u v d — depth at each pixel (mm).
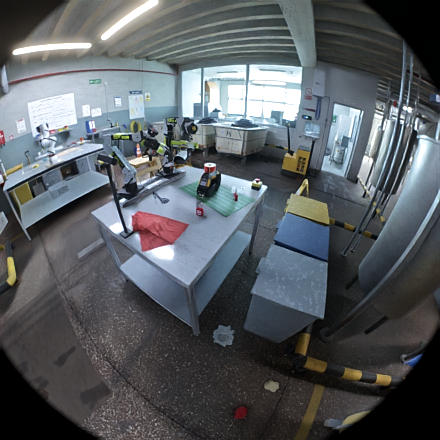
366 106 2899
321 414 476
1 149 1701
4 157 1818
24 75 1511
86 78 2848
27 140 2213
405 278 603
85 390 553
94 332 954
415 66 1022
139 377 751
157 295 1118
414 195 588
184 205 1112
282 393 676
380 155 2709
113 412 491
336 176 4176
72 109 2918
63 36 1469
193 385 754
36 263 1362
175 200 1163
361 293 1248
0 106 1340
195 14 1703
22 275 1162
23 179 1397
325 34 1774
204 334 1082
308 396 616
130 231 855
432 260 441
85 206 2489
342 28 1337
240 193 1271
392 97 2540
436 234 422
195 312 838
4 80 913
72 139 3236
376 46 1338
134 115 4596
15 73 1303
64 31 1335
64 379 554
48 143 1651
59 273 1342
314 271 860
